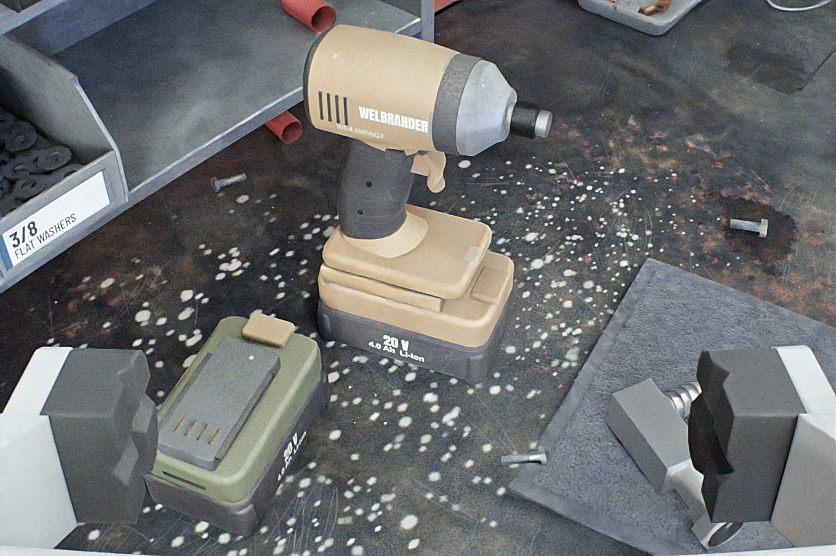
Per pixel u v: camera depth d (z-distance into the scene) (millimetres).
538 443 666
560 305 761
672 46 1023
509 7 1074
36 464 117
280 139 905
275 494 642
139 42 729
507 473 654
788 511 123
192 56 713
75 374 125
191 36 733
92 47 726
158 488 615
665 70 990
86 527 619
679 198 850
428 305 672
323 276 691
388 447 669
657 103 949
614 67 992
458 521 628
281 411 618
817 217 834
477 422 684
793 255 801
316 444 670
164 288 773
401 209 666
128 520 127
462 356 690
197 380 620
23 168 607
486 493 643
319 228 821
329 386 706
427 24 758
